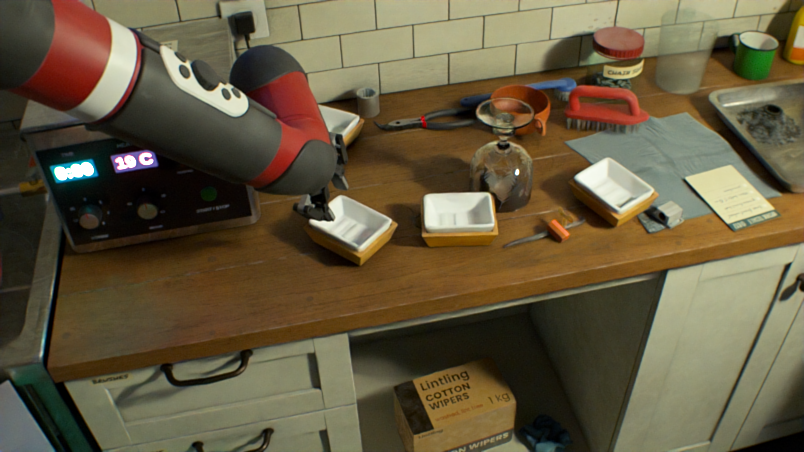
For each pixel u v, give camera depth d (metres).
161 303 1.199
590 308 1.690
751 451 1.944
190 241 1.304
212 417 1.300
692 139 1.464
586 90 1.451
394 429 1.916
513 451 1.854
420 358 2.080
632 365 1.509
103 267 1.265
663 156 1.427
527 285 1.211
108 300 1.208
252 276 1.236
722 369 1.575
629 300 1.474
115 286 1.231
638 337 1.459
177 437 1.321
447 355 2.084
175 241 1.306
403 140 1.497
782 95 1.554
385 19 1.504
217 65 1.203
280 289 1.212
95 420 1.243
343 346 1.247
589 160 1.425
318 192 1.096
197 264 1.262
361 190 1.387
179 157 0.701
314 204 1.136
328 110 1.502
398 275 1.225
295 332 1.169
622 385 1.576
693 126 1.496
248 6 1.416
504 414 1.778
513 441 1.875
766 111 1.453
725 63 1.675
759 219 1.282
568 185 1.375
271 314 1.173
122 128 0.636
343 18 1.483
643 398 1.563
